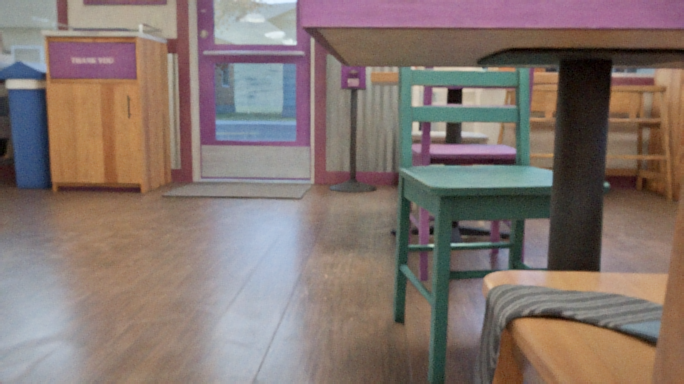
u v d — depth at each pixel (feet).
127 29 14.098
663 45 2.539
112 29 13.995
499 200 4.721
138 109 13.807
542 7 1.925
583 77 3.043
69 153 14.024
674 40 2.324
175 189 14.463
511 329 1.867
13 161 15.150
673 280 0.988
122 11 15.524
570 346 1.629
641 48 2.696
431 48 2.807
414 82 5.823
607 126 3.116
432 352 4.789
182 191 14.251
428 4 1.940
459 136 9.632
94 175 14.070
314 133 15.677
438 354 4.781
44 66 14.776
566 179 3.144
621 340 1.673
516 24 1.936
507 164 8.025
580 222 3.140
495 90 15.374
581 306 1.884
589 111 3.059
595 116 3.064
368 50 2.963
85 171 14.067
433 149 7.860
